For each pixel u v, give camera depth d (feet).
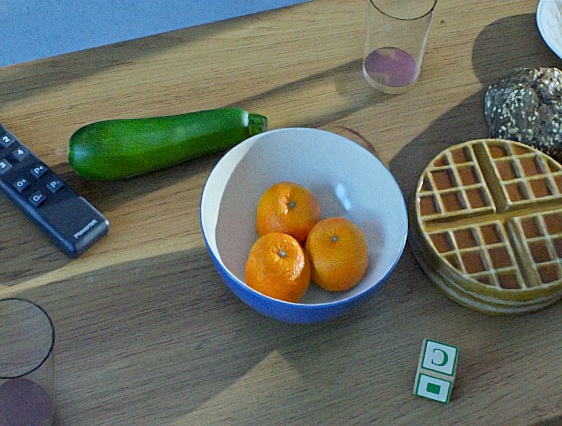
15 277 4.186
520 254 4.223
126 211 4.370
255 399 3.986
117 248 4.279
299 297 4.091
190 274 4.239
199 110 4.654
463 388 4.059
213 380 4.015
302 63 4.824
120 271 4.227
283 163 4.328
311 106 4.702
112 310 4.138
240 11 6.079
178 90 4.703
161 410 3.942
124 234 4.314
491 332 4.188
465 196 4.334
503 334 4.187
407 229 4.361
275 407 3.975
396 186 4.170
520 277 4.154
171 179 4.463
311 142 4.306
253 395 3.994
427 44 4.926
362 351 4.113
